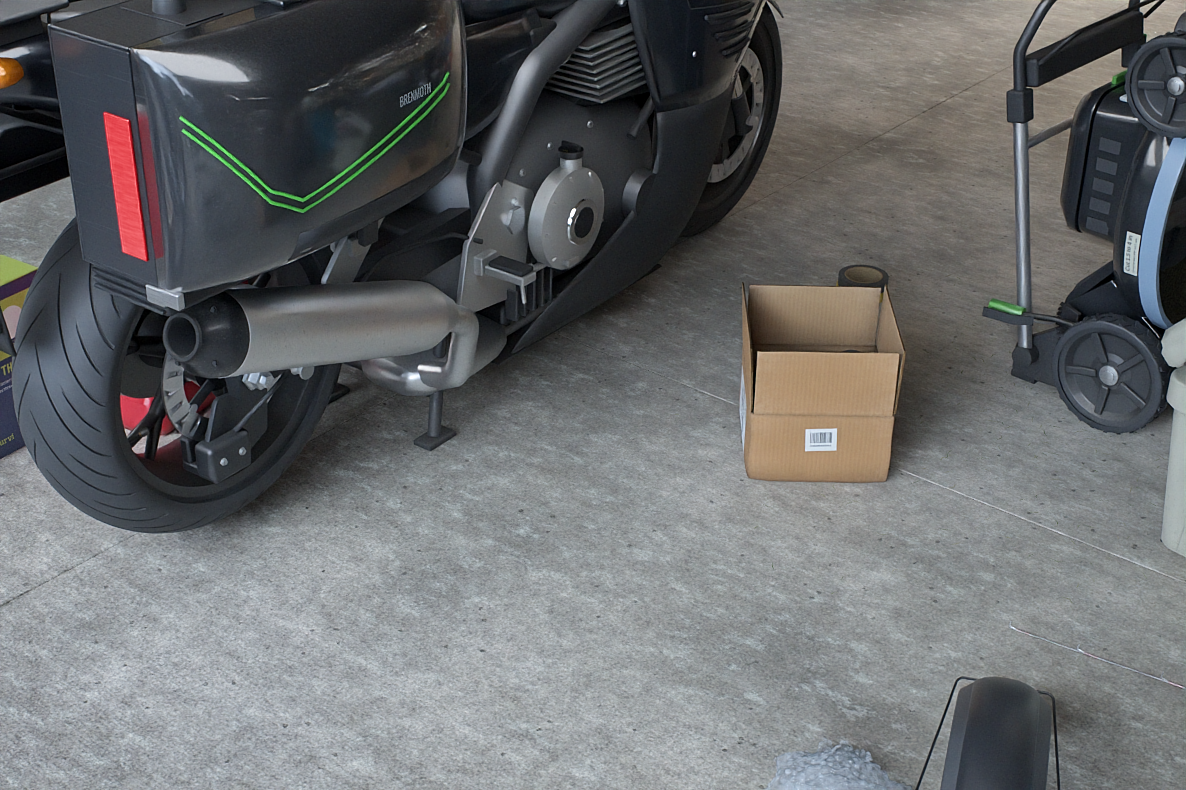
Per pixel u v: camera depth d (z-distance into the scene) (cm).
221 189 214.6
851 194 421.3
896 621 272.3
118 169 219.0
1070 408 326.3
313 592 277.4
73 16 219.3
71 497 264.7
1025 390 337.3
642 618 272.3
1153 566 286.1
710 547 289.5
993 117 468.6
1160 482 308.7
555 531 293.2
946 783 204.6
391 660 262.5
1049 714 220.1
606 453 315.3
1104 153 318.5
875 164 438.3
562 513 298.0
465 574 282.1
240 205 216.4
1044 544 291.3
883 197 419.8
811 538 292.2
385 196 234.6
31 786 237.7
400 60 228.7
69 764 241.7
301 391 292.4
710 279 379.1
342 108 220.5
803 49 517.1
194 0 225.7
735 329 358.5
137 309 253.3
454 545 289.3
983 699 216.9
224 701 253.8
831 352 294.3
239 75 210.7
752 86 389.8
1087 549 290.2
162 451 287.5
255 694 255.2
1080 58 323.6
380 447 316.3
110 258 228.7
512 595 277.2
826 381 297.0
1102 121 316.7
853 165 437.5
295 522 294.7
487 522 295.3
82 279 250.6
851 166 437.0
